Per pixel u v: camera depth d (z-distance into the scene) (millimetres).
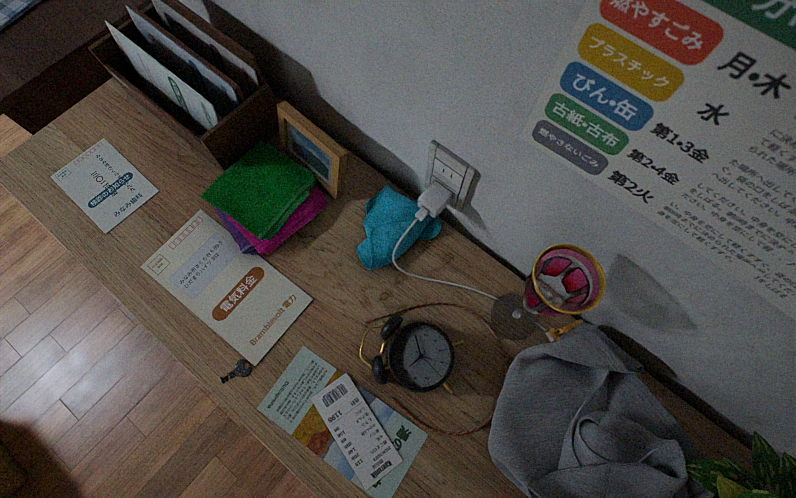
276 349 612
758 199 308
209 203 689
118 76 684
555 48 330
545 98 367
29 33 789
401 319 600
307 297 638
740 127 278
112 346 1454
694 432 588
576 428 515
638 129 330
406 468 563
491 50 374
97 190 691
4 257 1554
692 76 274
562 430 546
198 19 623
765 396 492
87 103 750
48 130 729
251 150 700
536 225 542
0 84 747
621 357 589
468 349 619
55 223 670
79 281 1530
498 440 536
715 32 247
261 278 646
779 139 268
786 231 312
